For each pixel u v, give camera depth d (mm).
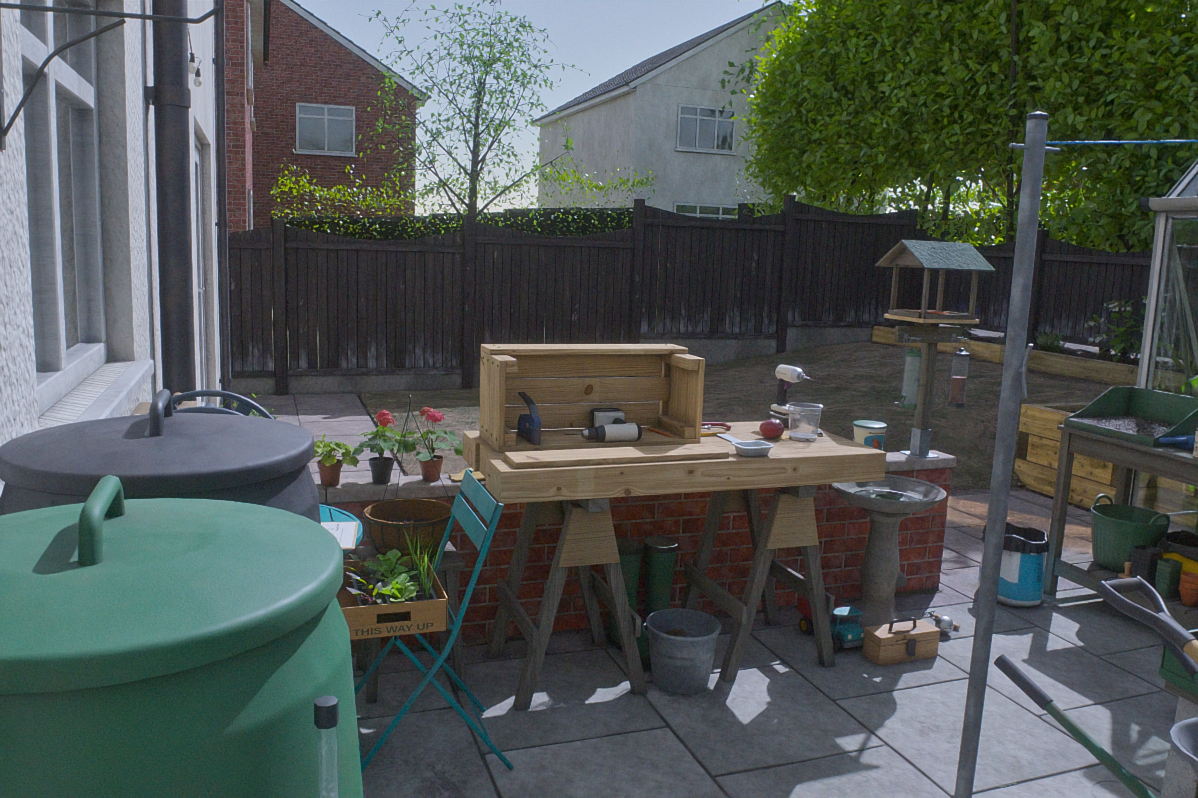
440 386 9939
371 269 9506
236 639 591
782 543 3220
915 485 3764
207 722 582
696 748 2808
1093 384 8277
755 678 3288
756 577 3222
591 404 3330
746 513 3831
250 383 9285
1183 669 2352
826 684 3255
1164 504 5879
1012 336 2074
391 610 2443
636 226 10335
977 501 6202
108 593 595
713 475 3002
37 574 608
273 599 626
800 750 2814
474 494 2681
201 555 663
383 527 2962
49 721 539
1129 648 3625
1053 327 9684
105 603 584
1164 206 4047
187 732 573
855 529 4026
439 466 3395
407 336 9742
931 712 3071
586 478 2855
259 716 609
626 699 3103
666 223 10481
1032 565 3986
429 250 9650
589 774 2648
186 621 581
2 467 967
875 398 8532
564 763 2700
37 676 527
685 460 2990
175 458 982
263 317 9229
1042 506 6136
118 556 647
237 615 598
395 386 9779
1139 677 3375
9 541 668
